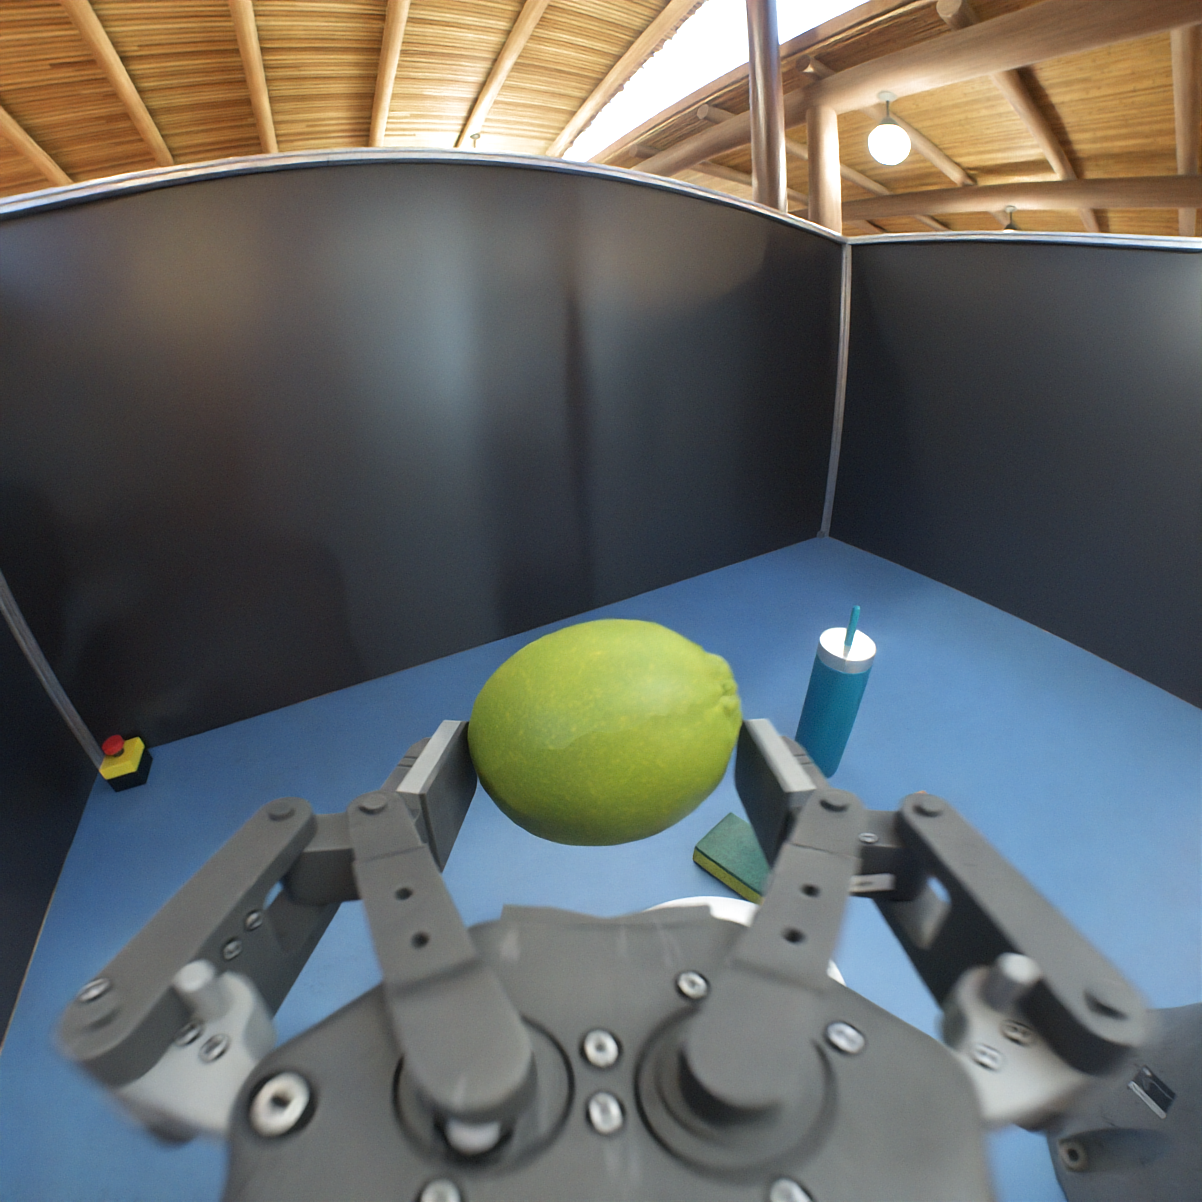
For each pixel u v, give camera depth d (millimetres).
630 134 2105
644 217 756
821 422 1235
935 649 860
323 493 674
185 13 776
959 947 53
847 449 1271
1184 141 769
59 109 858
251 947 51
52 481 416
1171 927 283
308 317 558
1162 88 662
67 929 309
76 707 518
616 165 2468
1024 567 906
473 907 458
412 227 578
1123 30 443
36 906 305
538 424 827
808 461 1264
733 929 56
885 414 1131
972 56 747
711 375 981
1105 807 457
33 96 740
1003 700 701
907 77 939
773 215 869
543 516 905
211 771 596
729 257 883
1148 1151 114
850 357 1163
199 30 868
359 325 604
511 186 621
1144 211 1428
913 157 1821
